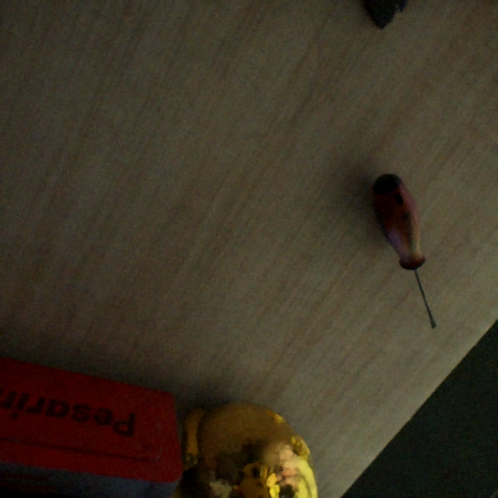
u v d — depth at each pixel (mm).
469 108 289
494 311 384
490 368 1052
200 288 304
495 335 1072
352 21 248
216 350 332
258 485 269
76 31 220
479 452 1000
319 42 249
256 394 363
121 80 235
